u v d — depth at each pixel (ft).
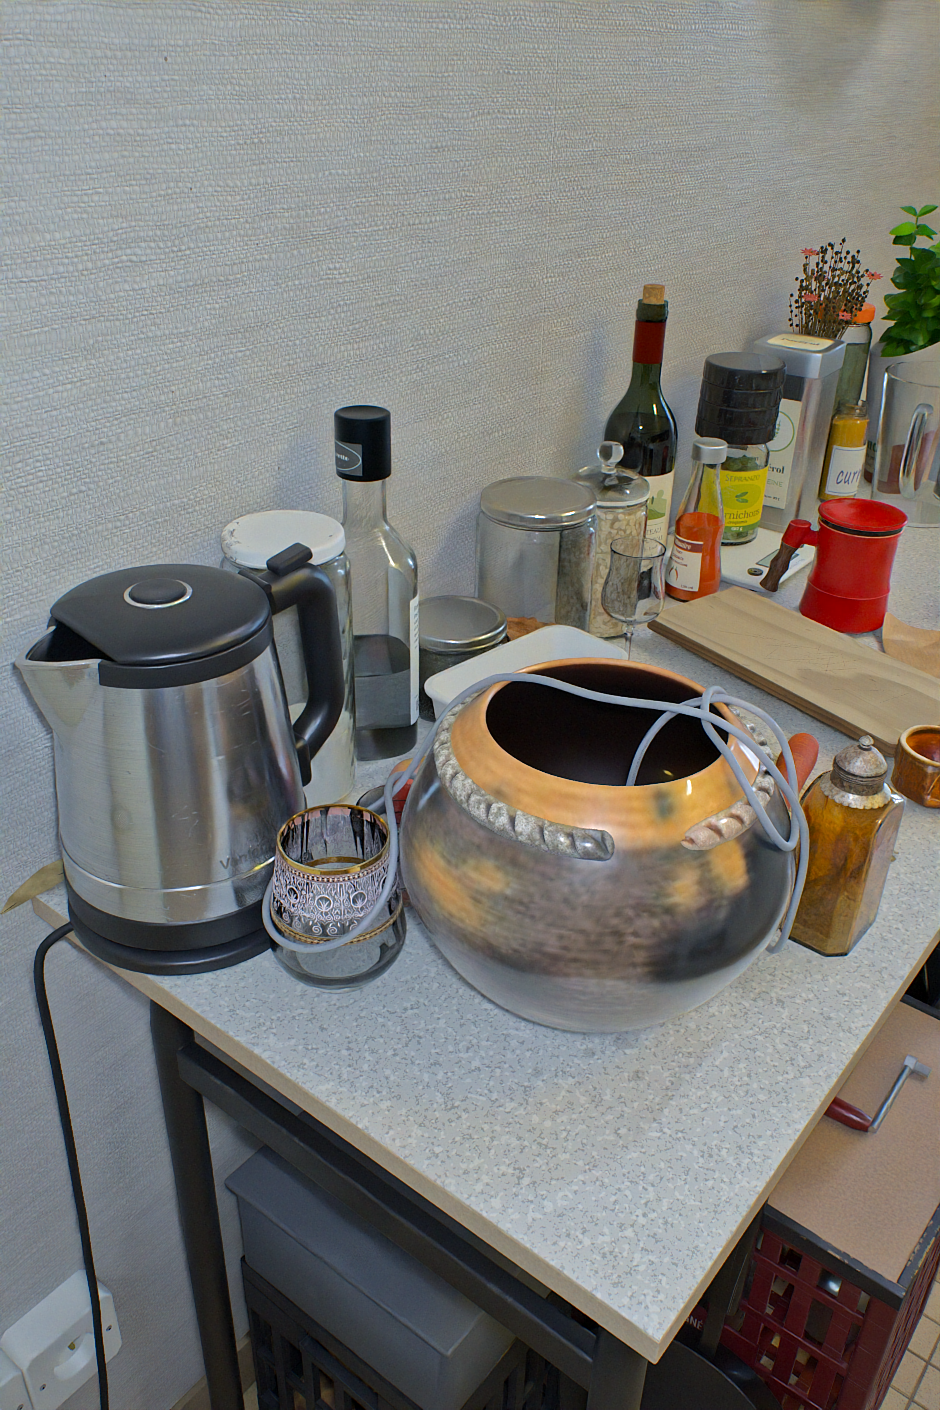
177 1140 2.922
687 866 1.930
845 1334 3.268
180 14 2.212
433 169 2.883
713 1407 3.591
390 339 2.964
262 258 2.557
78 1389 3.397
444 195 2.945
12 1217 2.939
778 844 2.023
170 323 2.425
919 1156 3.365
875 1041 3.750
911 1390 4.166
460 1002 2.332
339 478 2.986
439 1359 3.021
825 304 4.409
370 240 2.795
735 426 4.075
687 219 3.909
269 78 2.417
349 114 2.616
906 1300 3.377
